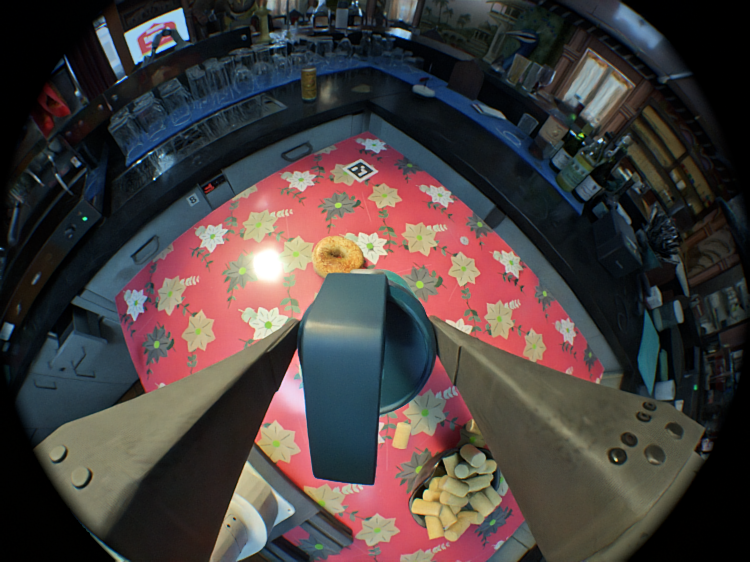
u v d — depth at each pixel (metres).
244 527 0.142
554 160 0.678
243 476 0.215
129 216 0.395
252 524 0.154
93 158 0.313
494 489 0.250
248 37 0.552
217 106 0.604
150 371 0.297
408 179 0.560
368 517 0.262
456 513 0.244
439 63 0.879
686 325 0.452
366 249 0.462
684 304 0.419
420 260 0.469
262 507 0.180
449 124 0.697
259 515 0.163
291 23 2.370
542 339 0.436
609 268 0.538
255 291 0.397
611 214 0.528
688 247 1.482
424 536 0.248
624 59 0.965
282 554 0.180
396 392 0.094
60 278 0.278
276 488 0.234
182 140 0.559
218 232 0.433
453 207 0.543
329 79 0.758
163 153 0.496
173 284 0.373
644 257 0.504
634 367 0.420
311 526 0.217
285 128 0.589
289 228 0.458
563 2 0.883
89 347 0.362
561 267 0.540
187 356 0.328
